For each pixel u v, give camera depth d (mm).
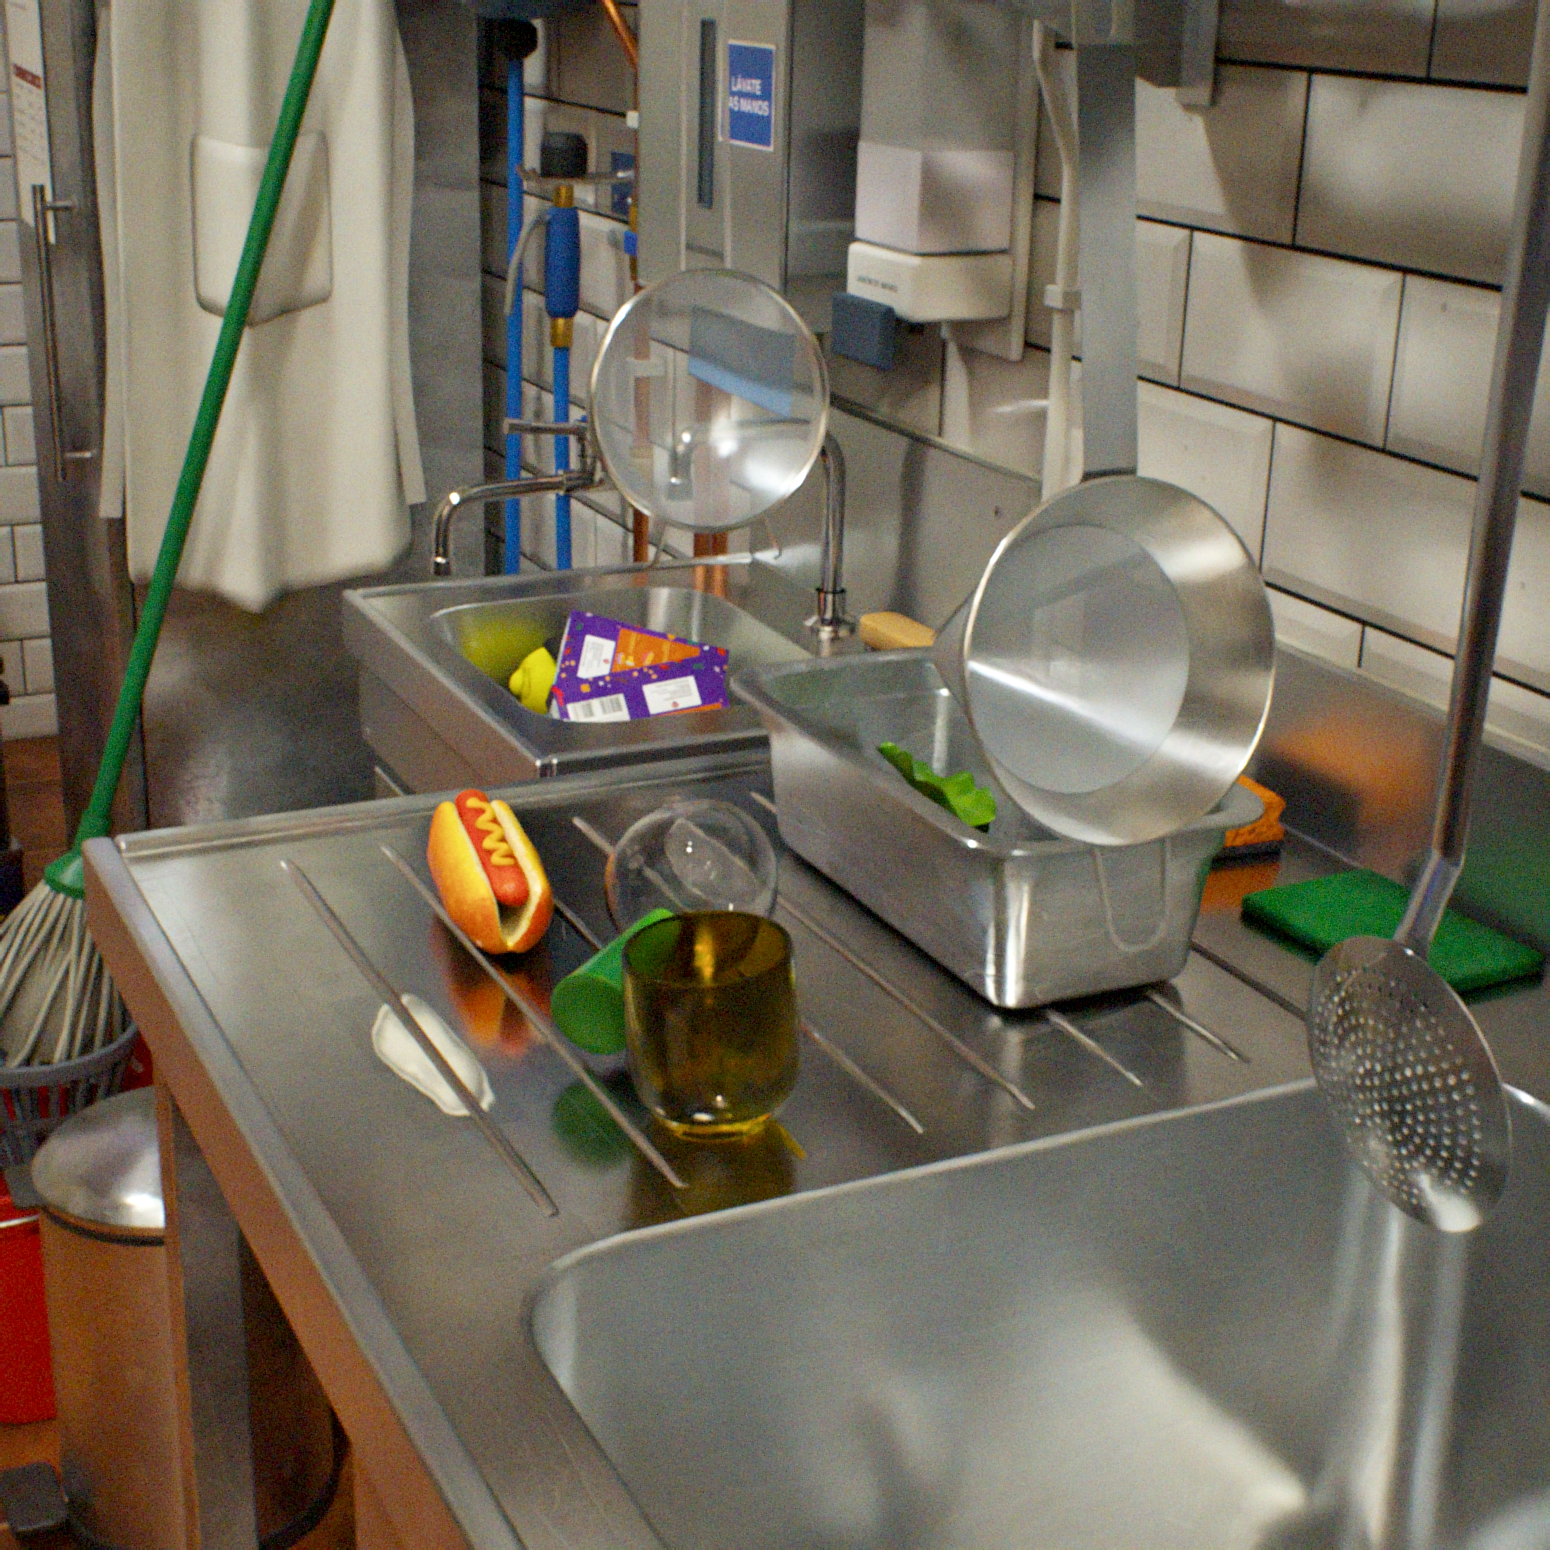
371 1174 1010
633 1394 992
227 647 2548
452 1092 1081
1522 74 1211
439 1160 1023
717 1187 1007
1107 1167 1074
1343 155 1341
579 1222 977
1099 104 922
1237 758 992
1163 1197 1095
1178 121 1475
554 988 1192
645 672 1759
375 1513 975
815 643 1843
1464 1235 1146
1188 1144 1092
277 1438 2060
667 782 1486
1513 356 751
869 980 1211
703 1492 1024
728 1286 997
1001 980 1164
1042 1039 1152
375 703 1934
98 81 2279
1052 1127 1066
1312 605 1424
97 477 2464
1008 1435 1096
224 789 2598
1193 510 973
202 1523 1473
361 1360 876
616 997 1087
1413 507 1324
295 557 2546
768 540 2058
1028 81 1601
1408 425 1319
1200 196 1465
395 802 1417
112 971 1300
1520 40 1207
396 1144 1035
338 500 2524
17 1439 2243
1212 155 1449
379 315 2446
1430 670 1330
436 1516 805
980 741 932
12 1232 2179
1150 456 1549
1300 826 1426
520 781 1457
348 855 1355
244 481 2447
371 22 2340
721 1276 994
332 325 2462
